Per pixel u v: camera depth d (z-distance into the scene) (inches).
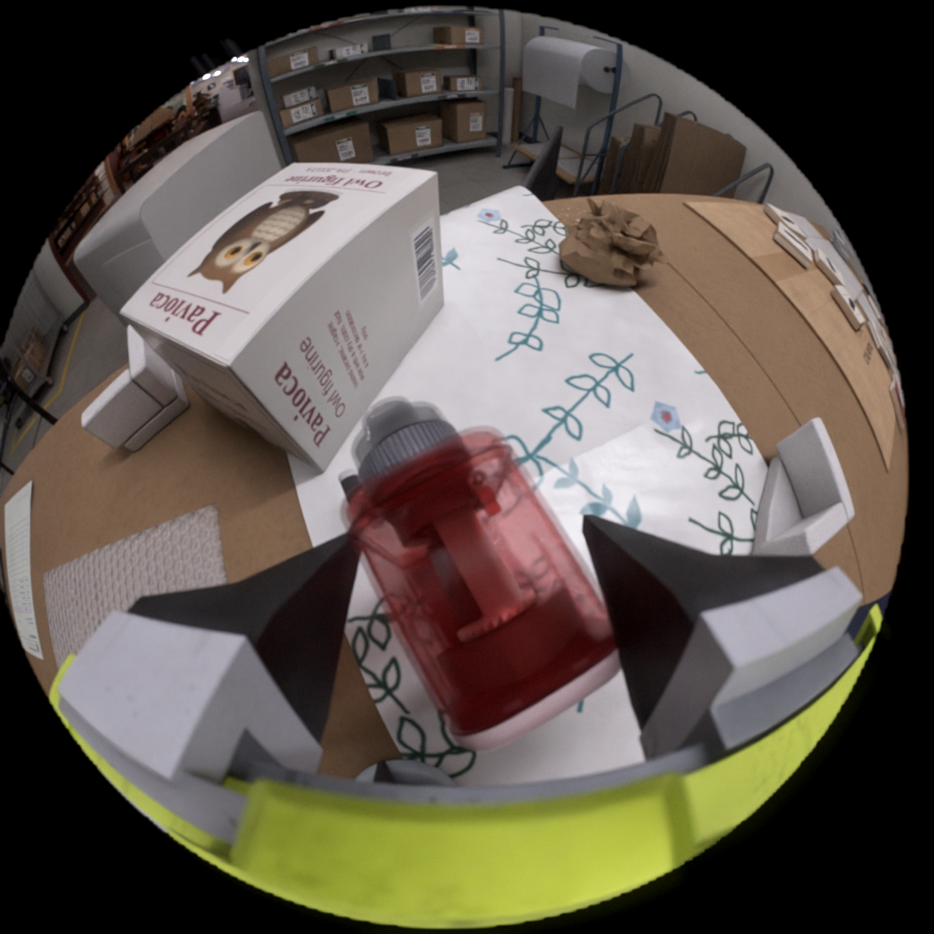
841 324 11.02
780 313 10.96
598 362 9.70
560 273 11.20
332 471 8.70
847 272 14.90
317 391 6.94
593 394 9.30
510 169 77.82
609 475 8.42
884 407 9.02
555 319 10.34
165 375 8.76
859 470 8.09
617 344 9.98
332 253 5.39
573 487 8.31
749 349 10.06
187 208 26.72
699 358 9.84
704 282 11.35
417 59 55.20
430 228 7.63
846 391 9.47
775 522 7.07
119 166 127.28
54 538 8.12
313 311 5.70
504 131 81.95
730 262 12.10
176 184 23.41
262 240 5.79
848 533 7.29
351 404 8.43
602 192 60.33
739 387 9.42
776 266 12.21
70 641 6.75
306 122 55.13
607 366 9.65
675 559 2.48
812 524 5.36
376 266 6.63
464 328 10.24
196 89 223.16
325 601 3.11
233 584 2.69
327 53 44.13
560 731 6.32
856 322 10.39
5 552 7.66
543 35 36.77
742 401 9.22
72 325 68.24
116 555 7.82
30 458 9.56
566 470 8.45
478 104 65.47
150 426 9.02
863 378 9.63
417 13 28.84
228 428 9.36
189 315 5.10
